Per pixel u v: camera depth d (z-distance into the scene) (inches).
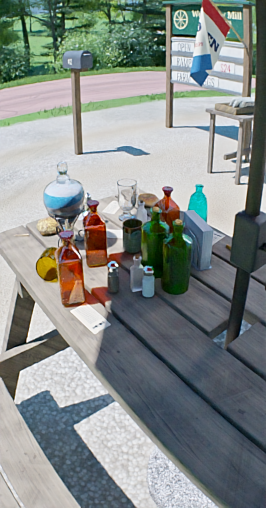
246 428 27.47
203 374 32.74
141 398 30.71
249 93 184.07
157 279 45.38
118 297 42.53
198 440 26.91
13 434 40.09
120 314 40.05
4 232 56.03
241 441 26.43
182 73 218.20
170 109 237.22
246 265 32.71
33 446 38.90
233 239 33.21
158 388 31.59
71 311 40.47
